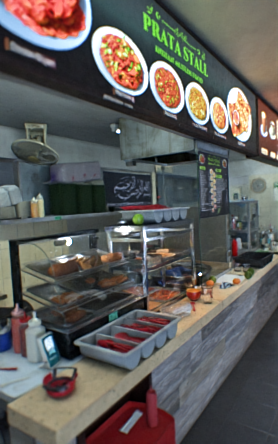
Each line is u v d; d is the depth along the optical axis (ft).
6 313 6.141
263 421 7.459
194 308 7.239
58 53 4.062
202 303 7.661
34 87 4.505
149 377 5.848
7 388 4.449
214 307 7.378
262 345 11.288
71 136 12.482
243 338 10.721
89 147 13.728
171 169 19.651
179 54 6.812
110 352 4.661
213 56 8.411
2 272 10.363
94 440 4.913
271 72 10.106
